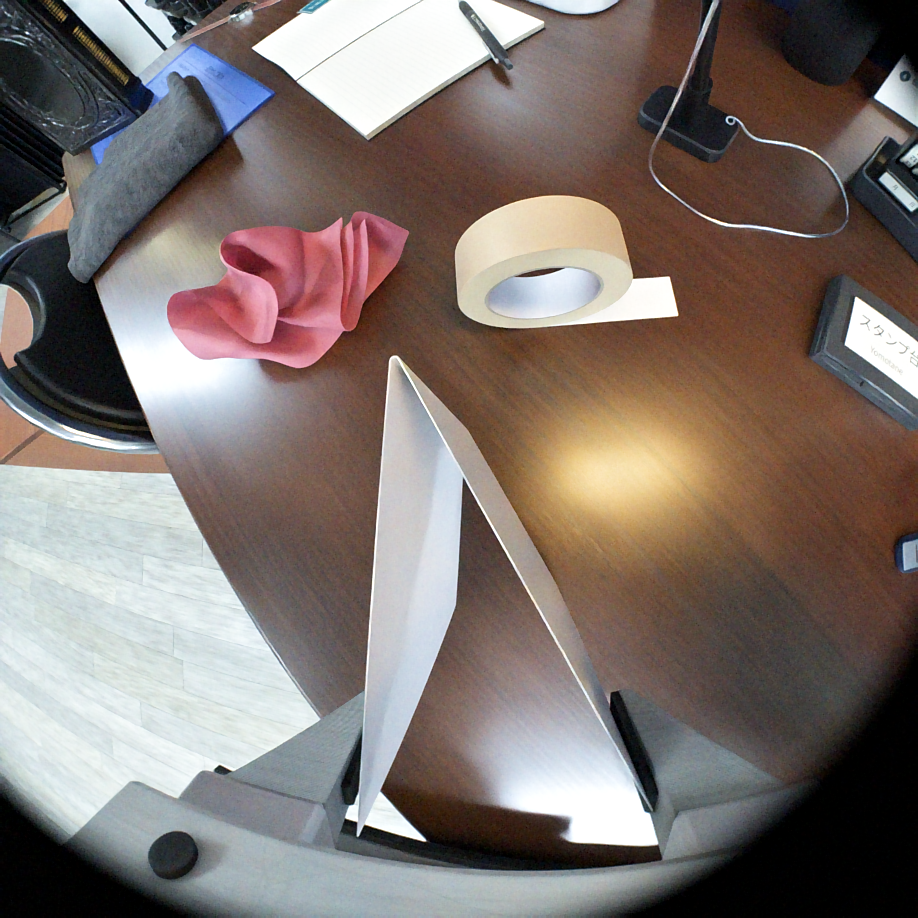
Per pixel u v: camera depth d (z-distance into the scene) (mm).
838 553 145
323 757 60
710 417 186
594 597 178
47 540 1200
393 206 276
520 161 260
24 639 1115
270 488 240
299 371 257
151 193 337
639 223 225
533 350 222
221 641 929
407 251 262
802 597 145
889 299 166
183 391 280
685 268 210
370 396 239
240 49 420
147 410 285
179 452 266
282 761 58
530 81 280
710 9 112
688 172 225
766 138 216
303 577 218
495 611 188
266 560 227
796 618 143
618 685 161
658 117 229
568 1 280
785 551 155
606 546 183
